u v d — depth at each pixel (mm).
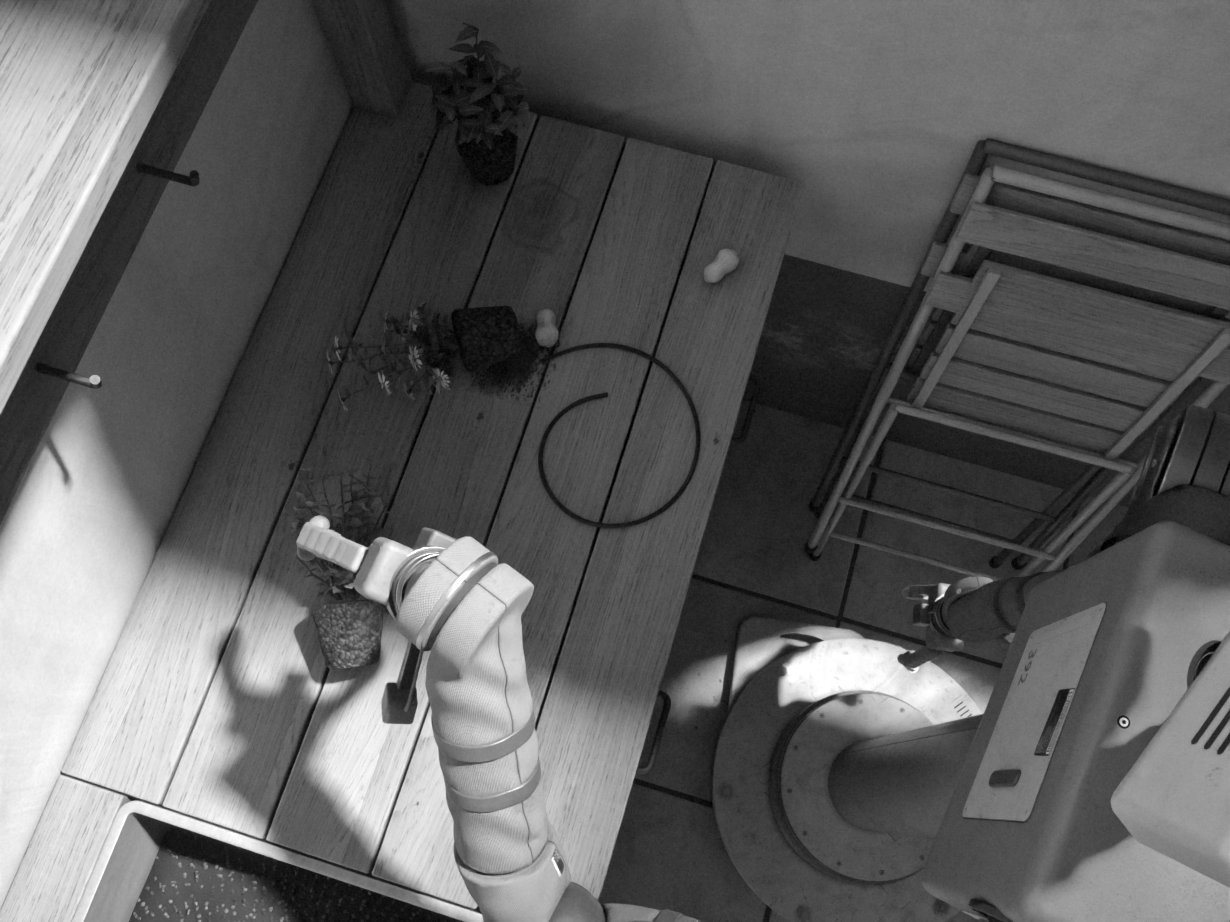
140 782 1132
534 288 1306
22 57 644
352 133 1373
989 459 2113
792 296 1725
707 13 1176
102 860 1110
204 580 1198
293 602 1190
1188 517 821
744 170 1356
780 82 1248
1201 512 819
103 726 1150
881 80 1194
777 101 1282
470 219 1335
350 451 1243
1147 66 1062
